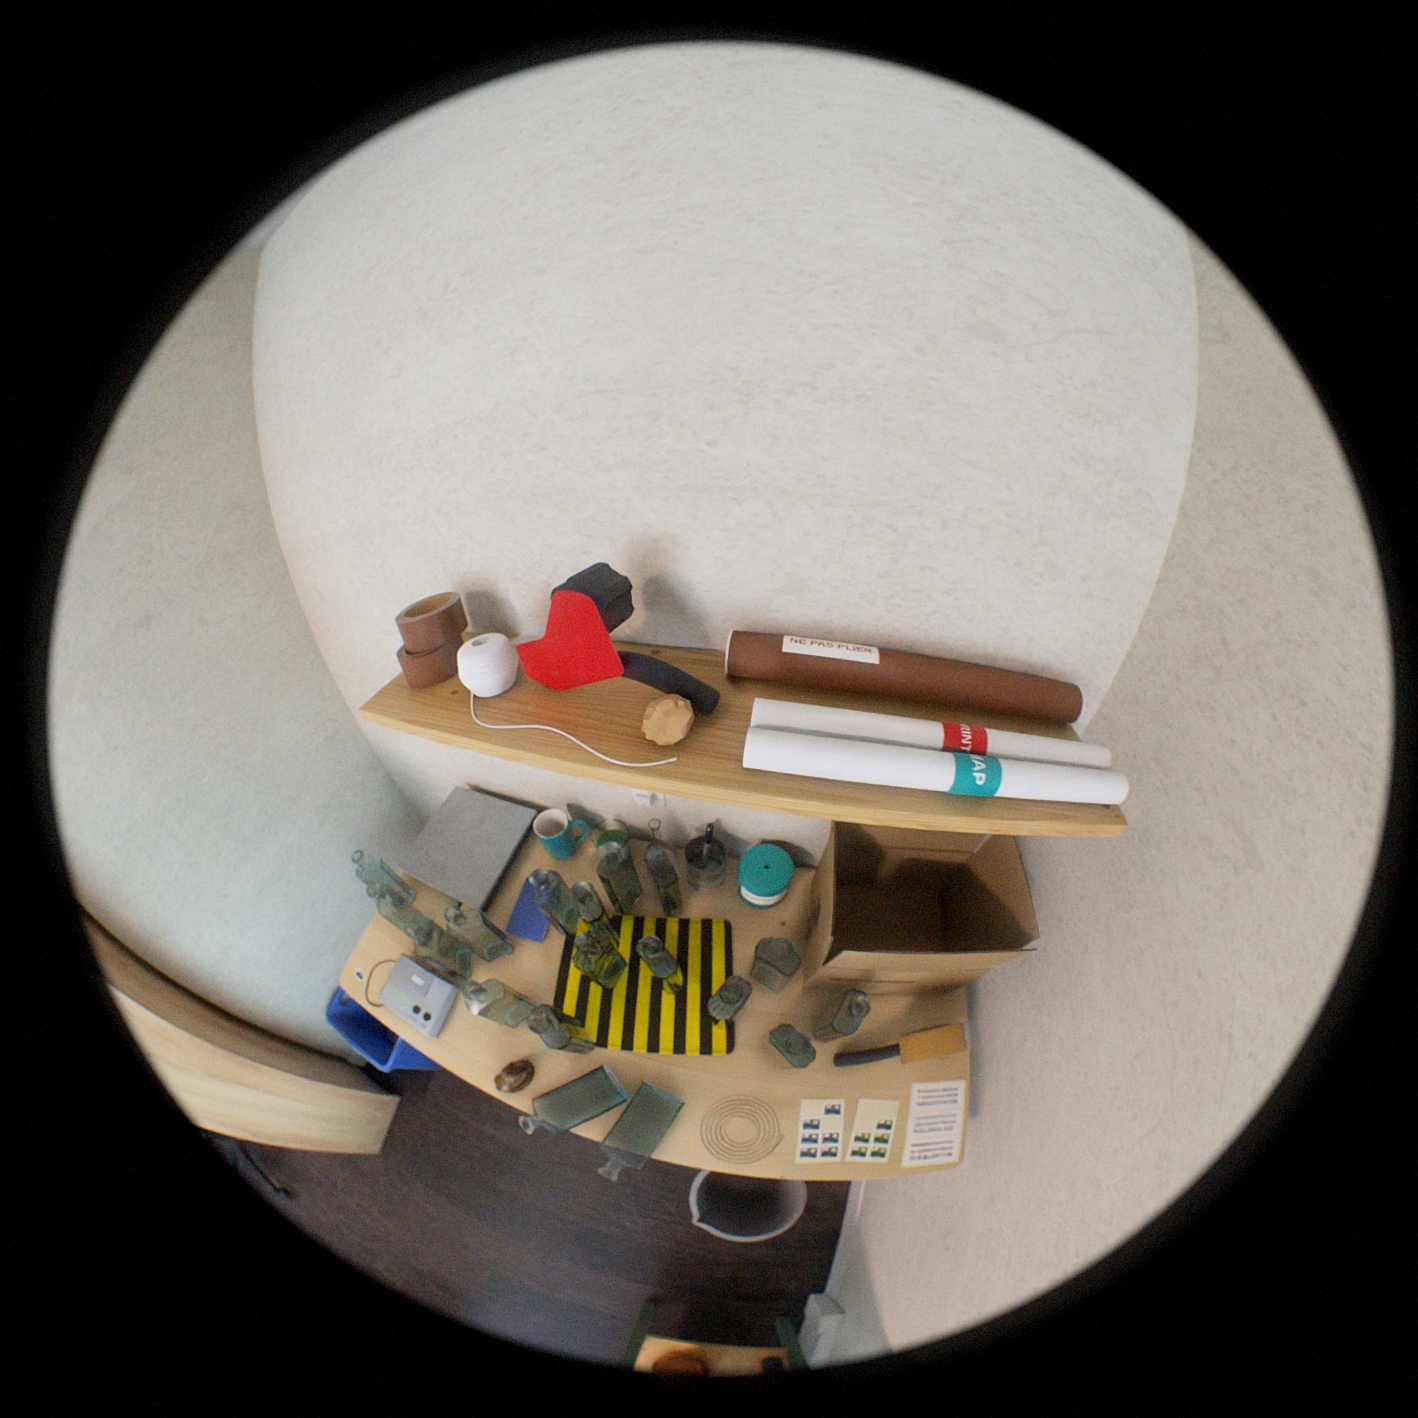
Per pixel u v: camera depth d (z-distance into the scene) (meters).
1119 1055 0.184
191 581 0.305
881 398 0.300
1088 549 0.322
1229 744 0.183
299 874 0.665
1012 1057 0.376
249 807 0.523
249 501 0.407
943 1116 0.352
